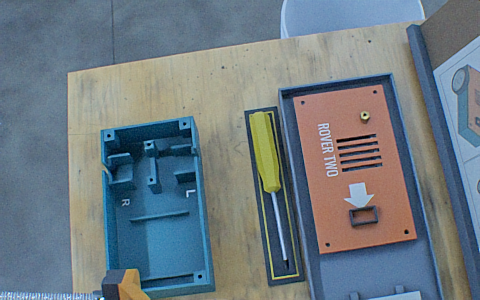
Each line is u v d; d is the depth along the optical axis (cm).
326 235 60.6
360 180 62.4
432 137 64.9
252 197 64.1
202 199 59.9
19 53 176.3
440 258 60.0
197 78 69.8
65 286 149.1
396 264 59.9
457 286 58.8
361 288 59.3
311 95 66.4
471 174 59.7
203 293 60.7
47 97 169.8
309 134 64.8
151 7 178.2
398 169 62.5
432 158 64.0
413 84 67.4
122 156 62.8
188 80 69.8
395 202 61.3
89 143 67.9
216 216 63.6
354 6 150.4
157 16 176.8
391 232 60.1
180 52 171.5
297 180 64.0
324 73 68.8
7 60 175.8
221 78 69.6
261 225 62.6
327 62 69.3
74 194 65.8
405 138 63.8
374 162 63.0
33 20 180.4
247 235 62.6
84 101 69.9
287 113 67.0
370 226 60.6
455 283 58.9
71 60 173.7
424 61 65.6
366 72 68.4
